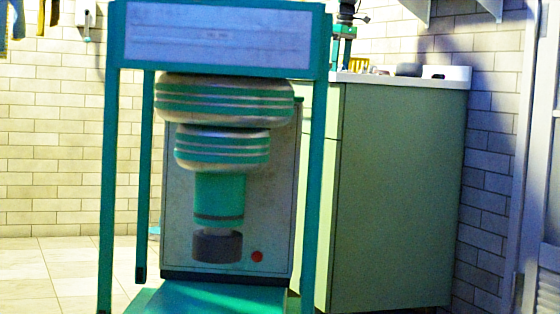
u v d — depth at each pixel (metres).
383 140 2.365
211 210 1.824
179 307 1.921
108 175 1.671
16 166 3.493
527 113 2.194
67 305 2.564
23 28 2.186
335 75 2.268
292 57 1.617
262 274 2.159
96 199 3.652
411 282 2.465
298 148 2.121
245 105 1.703
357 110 2.318
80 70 3.555
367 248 2.387
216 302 1.983
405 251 2.443
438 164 2.454
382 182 2.381
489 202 2.357
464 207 2.478
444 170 2.465
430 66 2.653
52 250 3.323
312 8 1.603
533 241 2.176
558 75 2.108
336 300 2.366
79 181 3.611
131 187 3.711
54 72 3.511
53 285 2.790
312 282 1.677
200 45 1.620
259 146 1.805
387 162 2.380
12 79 3.444
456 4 2.540
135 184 3.717
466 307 2.455
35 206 3.546
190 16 1.617
